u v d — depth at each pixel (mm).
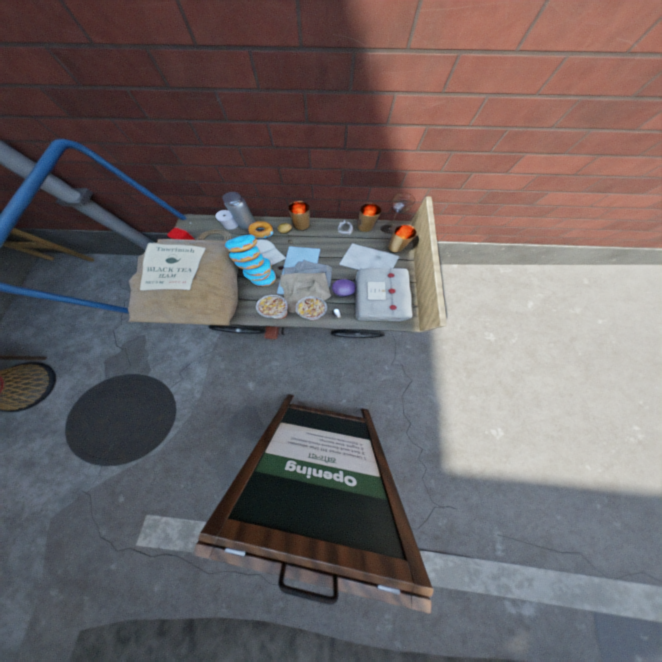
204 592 932
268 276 759
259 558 404
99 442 1118
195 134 646
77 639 887
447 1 388
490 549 958
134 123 622
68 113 602
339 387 1205
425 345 1271
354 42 444
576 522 967
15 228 1212
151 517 1017
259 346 1283
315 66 483
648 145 624
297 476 605
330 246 840
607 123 572
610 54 446
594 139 614
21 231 1129
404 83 506
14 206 473
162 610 914
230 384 1213
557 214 925
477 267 1415
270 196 888
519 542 959
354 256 822
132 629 888
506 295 1338
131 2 404
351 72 491
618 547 930
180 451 1106
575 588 898
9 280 1365
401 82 505
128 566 961
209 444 1116
